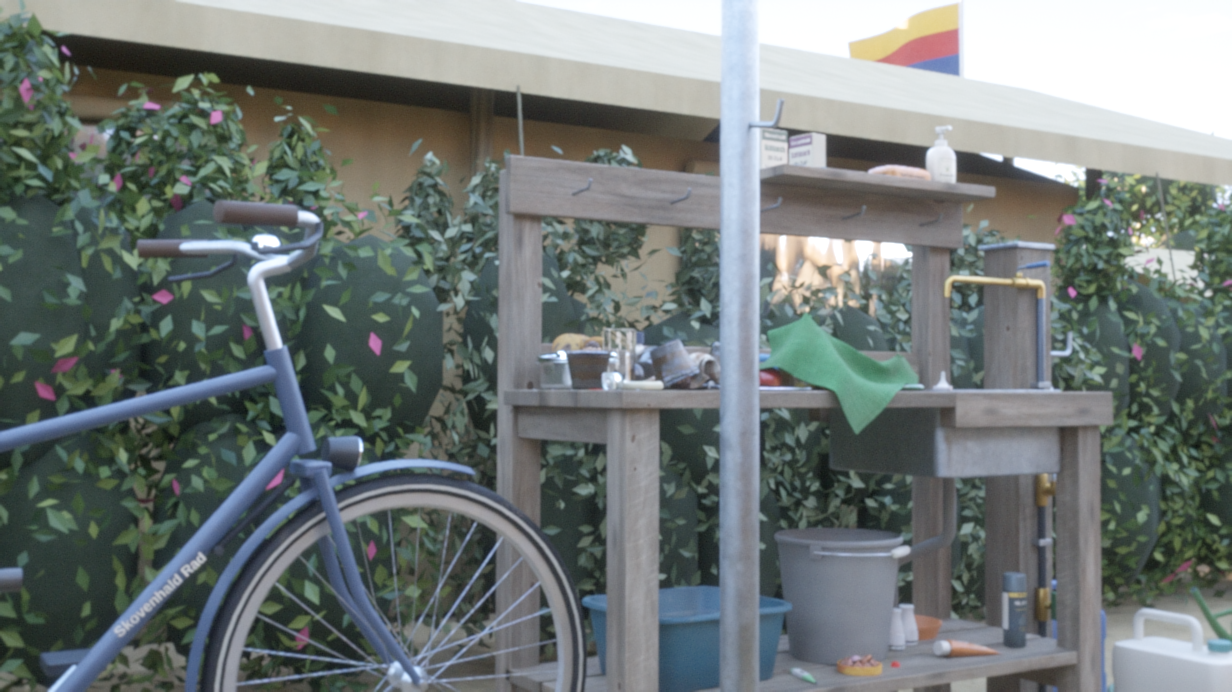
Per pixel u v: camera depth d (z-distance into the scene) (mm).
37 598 3061
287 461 2150
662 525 3867
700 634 2528
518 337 2764
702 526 3899
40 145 3052
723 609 1606
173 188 3539
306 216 1945
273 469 2134
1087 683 2941
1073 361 4584
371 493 2213
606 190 2853
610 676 2375
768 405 2484
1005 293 3385
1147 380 5058
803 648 2818
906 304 4494
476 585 3725
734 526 1599
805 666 2769
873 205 3242
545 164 2778
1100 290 4946
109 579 3167
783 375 2706
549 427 2634
